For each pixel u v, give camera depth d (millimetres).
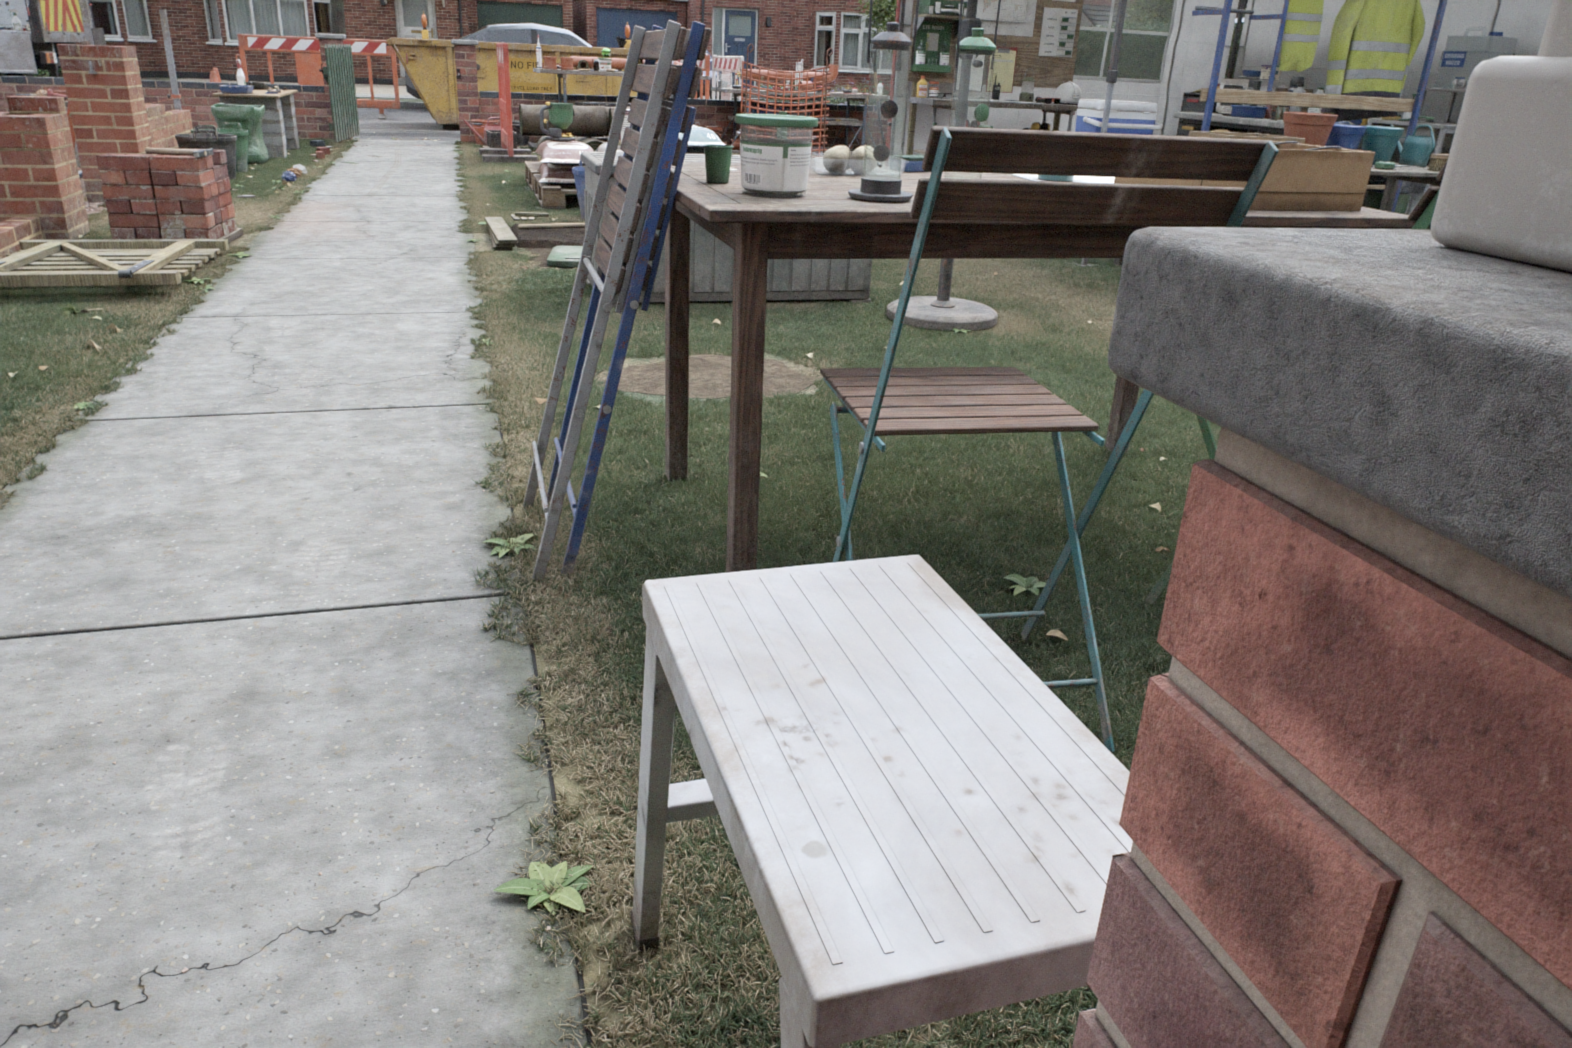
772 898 622
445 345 3666
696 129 7145
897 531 2360
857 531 2330
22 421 2745
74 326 3616
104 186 4902
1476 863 238
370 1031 1108
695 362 3591
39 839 1346
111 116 6244
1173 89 8803
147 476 2467
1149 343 304
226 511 2306
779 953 612
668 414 2508
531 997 1158
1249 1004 320
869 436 1456
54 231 5089
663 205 1883
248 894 1277
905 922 605
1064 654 1883
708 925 1272
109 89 6191
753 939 1254
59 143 5065
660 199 1857
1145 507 2549
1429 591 246
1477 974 240
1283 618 291
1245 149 1220
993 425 1567
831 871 641
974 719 796
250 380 3194
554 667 1781
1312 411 247
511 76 13064
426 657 1794
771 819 681
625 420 2971
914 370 1829
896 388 1722
